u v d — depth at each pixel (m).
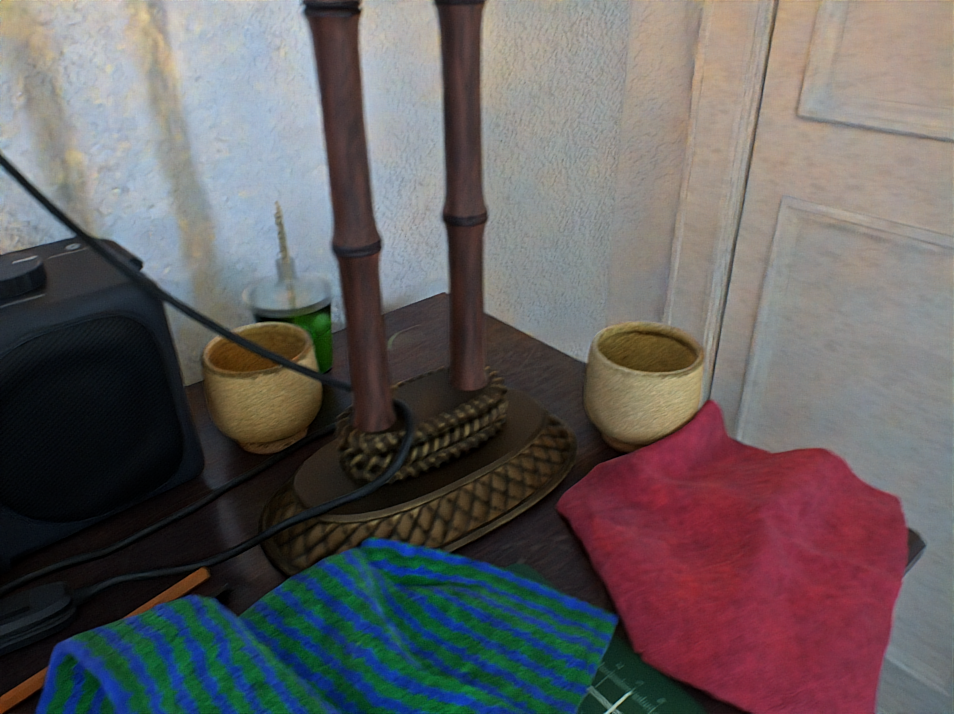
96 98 0.517
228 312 0.647
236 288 0.643
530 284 0.897
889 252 0.699
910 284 0.694
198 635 0.308
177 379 0.454
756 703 0.338
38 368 0.391
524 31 0.743
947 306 0.675
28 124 0.497
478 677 0.354
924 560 0.777
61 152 0.516
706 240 0.841
